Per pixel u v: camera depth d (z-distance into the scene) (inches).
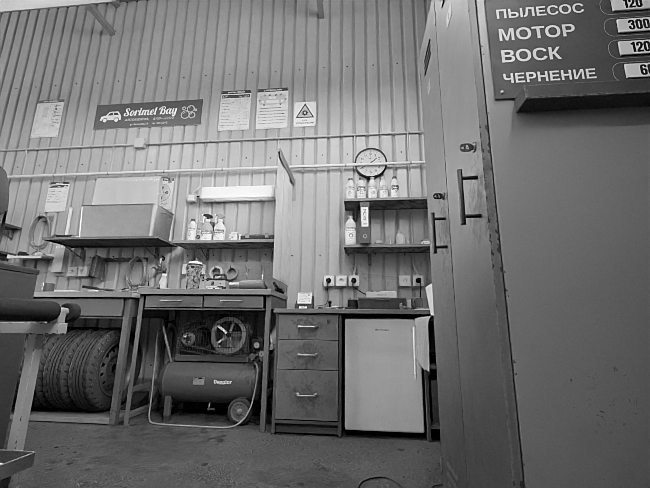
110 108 135.54
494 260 27.76
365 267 111.66
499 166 29.31
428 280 109.19
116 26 144.74
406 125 121.65
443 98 43.21
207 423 91.90
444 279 43.68
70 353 93.37
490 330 28.23
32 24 149.91
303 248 115.24
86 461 65.61
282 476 60.22
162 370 97.20
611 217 27.45
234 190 118.35
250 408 89.42
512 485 24.37
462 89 35.21
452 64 38.88
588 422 24.54
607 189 27.96
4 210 34.20
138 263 120.24
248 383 92.72
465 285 34.89
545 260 27.25
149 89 135.93
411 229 113.03
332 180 119.49
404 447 75.60
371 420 82.01
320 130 124.20
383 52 128.57
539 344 25.98
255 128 127.63
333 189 118.73
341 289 111.42
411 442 78.90
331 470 63.01
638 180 27.86
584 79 30.03
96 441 76.78
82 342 95.16
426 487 56.82
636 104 28.81
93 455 68.65
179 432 83.96
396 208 113.36
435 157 48.15
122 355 92.73
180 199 123.97
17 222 128.92
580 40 30.88
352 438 81.24
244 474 60.86
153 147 129.91
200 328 102.58
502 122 30.14
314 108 126.24
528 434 24.76
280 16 137.08
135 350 92.66
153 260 119.90
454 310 39.12
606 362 25.25
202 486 56.10
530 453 24.50
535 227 27.89
